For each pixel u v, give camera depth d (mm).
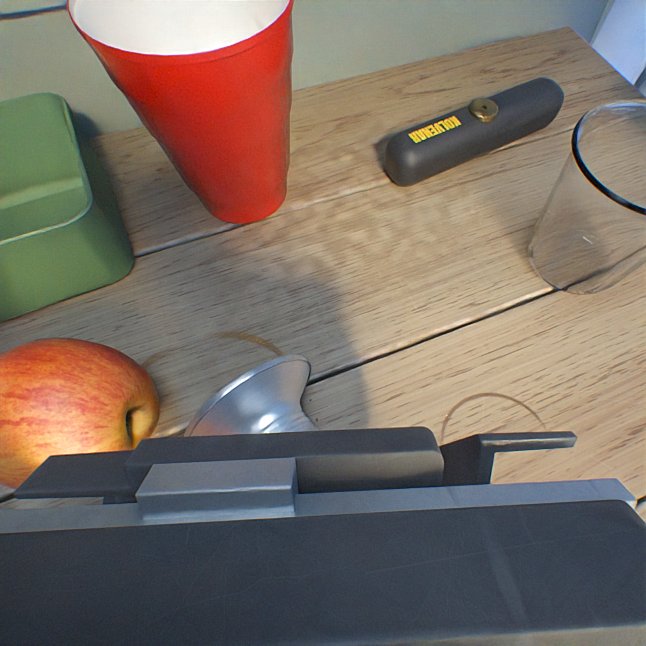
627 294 262
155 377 229
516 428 223
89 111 309
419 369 236
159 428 217
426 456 66
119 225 249
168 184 289
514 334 247
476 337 245
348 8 321
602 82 353
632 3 411
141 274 257
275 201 271
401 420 223
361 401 226
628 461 217
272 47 179
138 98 183
